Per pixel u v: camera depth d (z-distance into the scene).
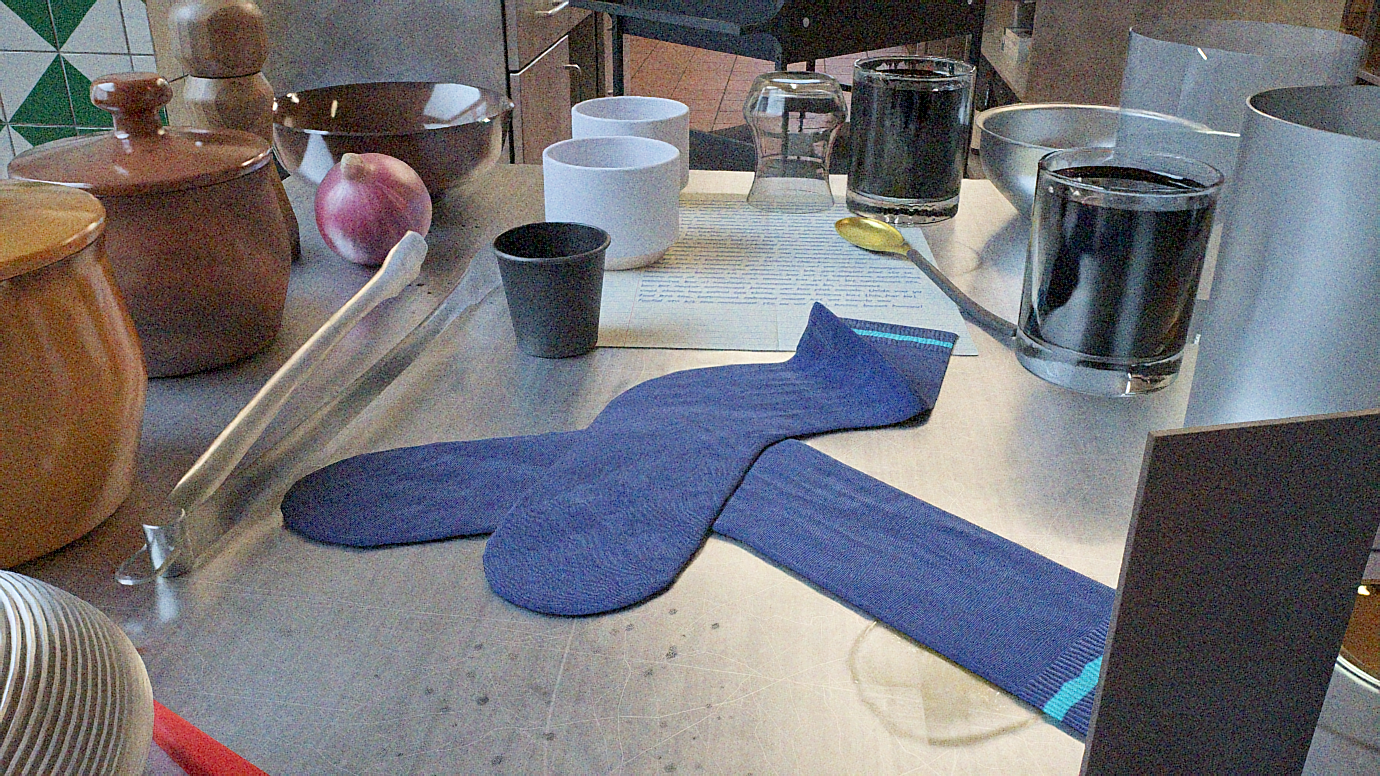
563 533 0.440
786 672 0.373
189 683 0.366
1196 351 0.613
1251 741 0.319
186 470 0.488
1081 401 0.556
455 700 0.359
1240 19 2.773
